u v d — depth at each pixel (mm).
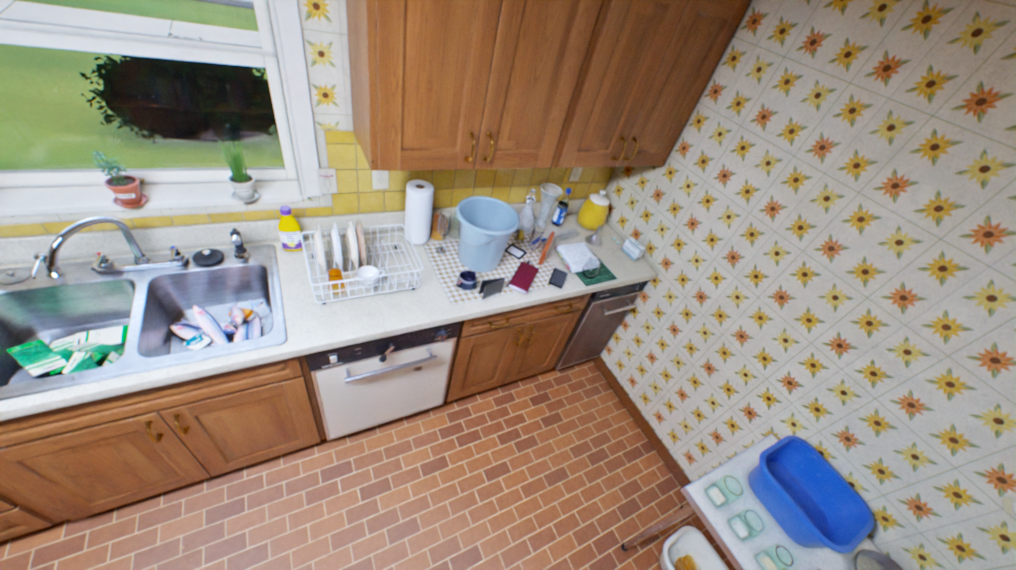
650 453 2361
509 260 1922
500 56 1220
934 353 1234
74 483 1338
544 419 2361
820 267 1467
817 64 1370
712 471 1515
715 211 1795
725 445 1960
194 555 1559
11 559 1435
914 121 1186
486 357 2015
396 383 1785
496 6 1115
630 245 2173
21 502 1312
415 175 1741
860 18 1252
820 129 1394
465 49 1165
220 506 1691
